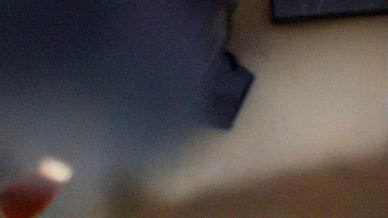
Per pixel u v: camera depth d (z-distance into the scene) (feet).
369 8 0.518
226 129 0.497
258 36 0.552
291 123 0.500
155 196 0.493
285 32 0.548
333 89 0.507
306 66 0.524
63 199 0.511
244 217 0.467
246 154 0.494
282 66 0.530
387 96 0.493
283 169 0.480
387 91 0.495
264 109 0.512
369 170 0.465
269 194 0.472
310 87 0.513
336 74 0.514
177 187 0.493
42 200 0.502
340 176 0.467
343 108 0.496
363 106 0.493
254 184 0.479
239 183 0.482
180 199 0.487
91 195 0.507
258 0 0.573
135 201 0.495
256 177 0.482
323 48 0.530
